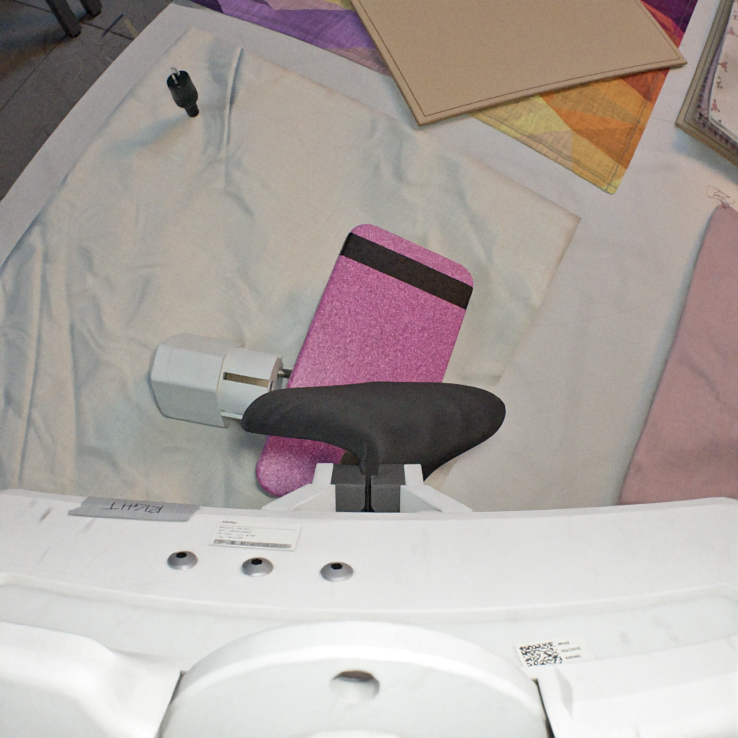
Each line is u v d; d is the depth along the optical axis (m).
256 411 0.201
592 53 0.384
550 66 0.381
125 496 0.331
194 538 0.119
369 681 0.075
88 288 0.359
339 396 0.206
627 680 0.076
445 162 0.368
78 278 0.361
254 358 0.307
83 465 0.335
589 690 0.075
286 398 0.203
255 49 0.397
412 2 0.397
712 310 0.336
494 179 0.364
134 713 0.068
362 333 0.317
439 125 0.378
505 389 0.339
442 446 0.208
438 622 0.098
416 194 0.365
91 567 0.106
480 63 0.382
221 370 0.302
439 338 0.326
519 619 0.098
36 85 1.306
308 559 0.114
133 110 0.388
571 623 0.096
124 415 0.341
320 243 0.360
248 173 0.372
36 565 0.104
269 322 0.351
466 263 0.353
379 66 0.389
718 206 0.354
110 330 0.353
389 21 0.392
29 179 0.380
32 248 0.367
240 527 0.124
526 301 0.344
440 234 0.358
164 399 0.311
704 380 0.326
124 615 0.096
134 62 0.400
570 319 0.347
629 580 0.103
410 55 0.384
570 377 0.340
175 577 0.105
